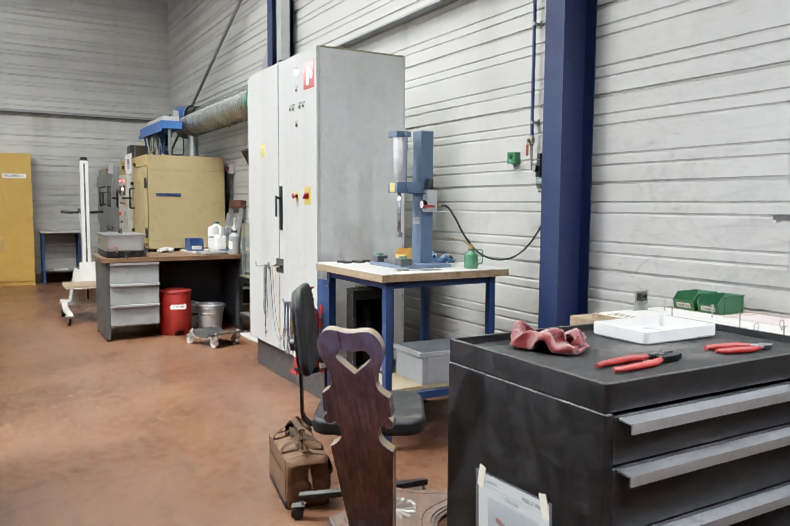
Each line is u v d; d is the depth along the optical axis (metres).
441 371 3.748
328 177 4.351
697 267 3.211
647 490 1.220
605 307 3.695
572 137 3.725
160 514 2.839
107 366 5.395
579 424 1.203
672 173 3.308
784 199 2.855
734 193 3.041
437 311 5.074
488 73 4.468
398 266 3.720
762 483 1.387
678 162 3.283
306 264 4.500
